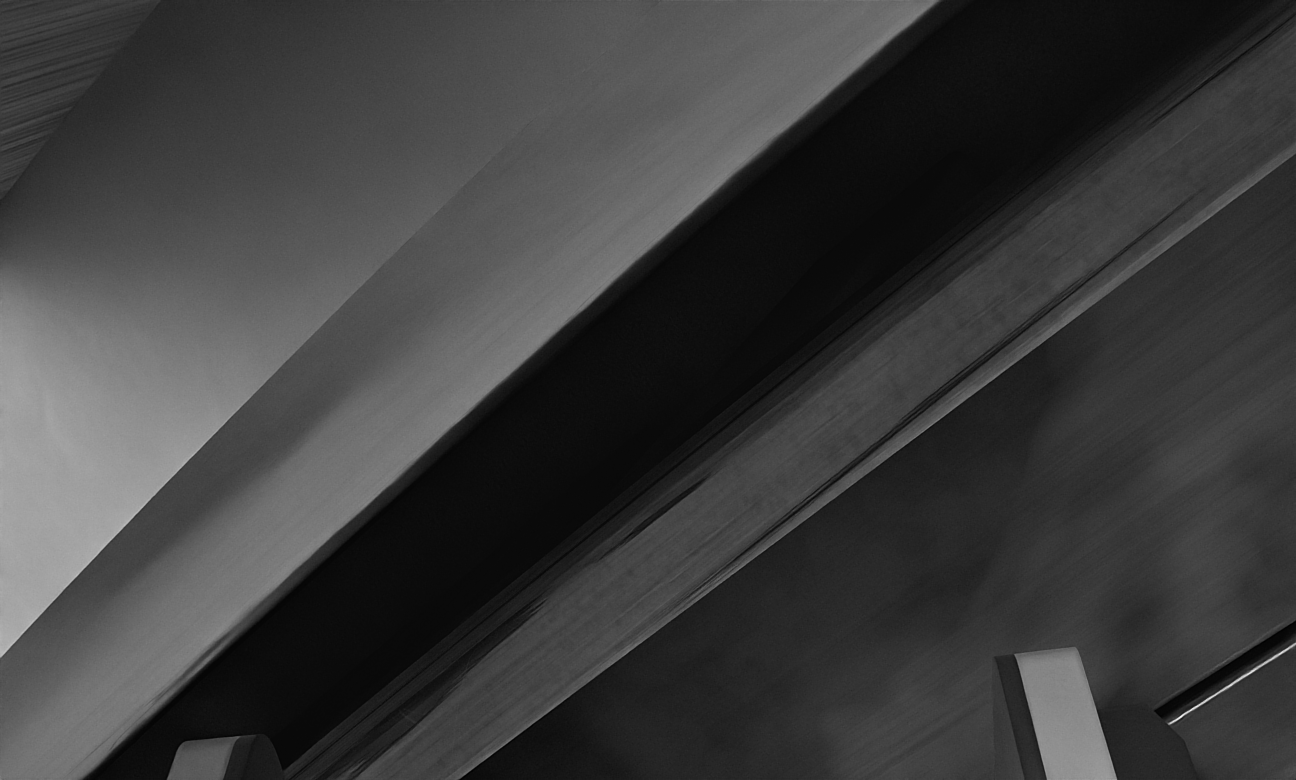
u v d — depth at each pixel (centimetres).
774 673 60.6
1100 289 43.6
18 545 11.1
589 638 51.2
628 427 143.2
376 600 155.9
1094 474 55.0
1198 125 41.4
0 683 12.6
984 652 58.4
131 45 9.4
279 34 9.2
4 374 10.6
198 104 9.5
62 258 10.1
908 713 60.0
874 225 118.6
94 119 9.7
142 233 9.9
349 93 9.3
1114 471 54.8
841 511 57.6
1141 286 52.3
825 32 18.4
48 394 10.5
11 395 10.6
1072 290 43.8
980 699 59.1
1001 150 127.2
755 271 135.4
